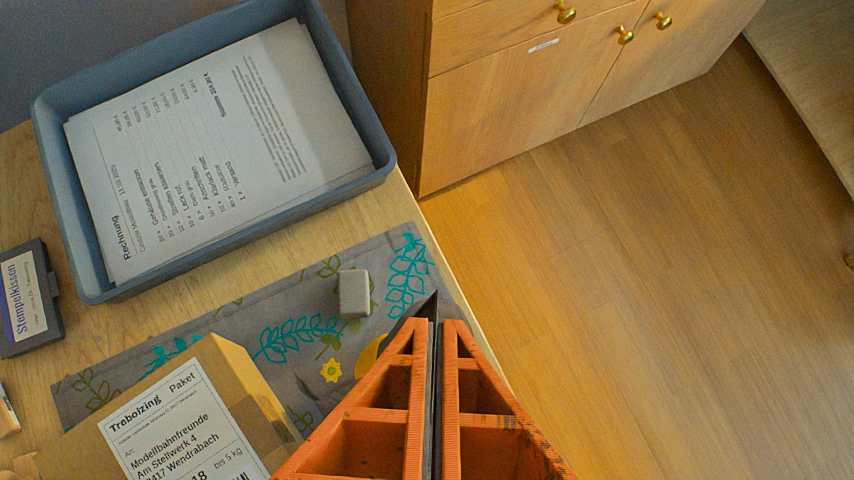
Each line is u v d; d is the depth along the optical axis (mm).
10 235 623
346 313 591
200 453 464
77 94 639
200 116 661
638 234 1561
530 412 1423
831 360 1480
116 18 1034
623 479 1384
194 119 660
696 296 1519
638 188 1598
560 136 1632
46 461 456
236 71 679
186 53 671
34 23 940
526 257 1532
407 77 1072
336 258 629
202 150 650
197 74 676
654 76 1457
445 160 1334
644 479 1385
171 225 625
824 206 1608
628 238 1556
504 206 1569
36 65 1027
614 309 1502
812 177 1632
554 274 1522
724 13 1271
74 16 976
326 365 597
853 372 1473
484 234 1545
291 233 636
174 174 641
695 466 1396
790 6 1592
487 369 111
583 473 1386
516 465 101
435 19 816
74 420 570
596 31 1076
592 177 1601
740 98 1695
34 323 580
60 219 574
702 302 1514
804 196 1614
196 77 675
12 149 652
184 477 458
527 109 1278
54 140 626
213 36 669
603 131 1642
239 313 608
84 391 578
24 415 569
